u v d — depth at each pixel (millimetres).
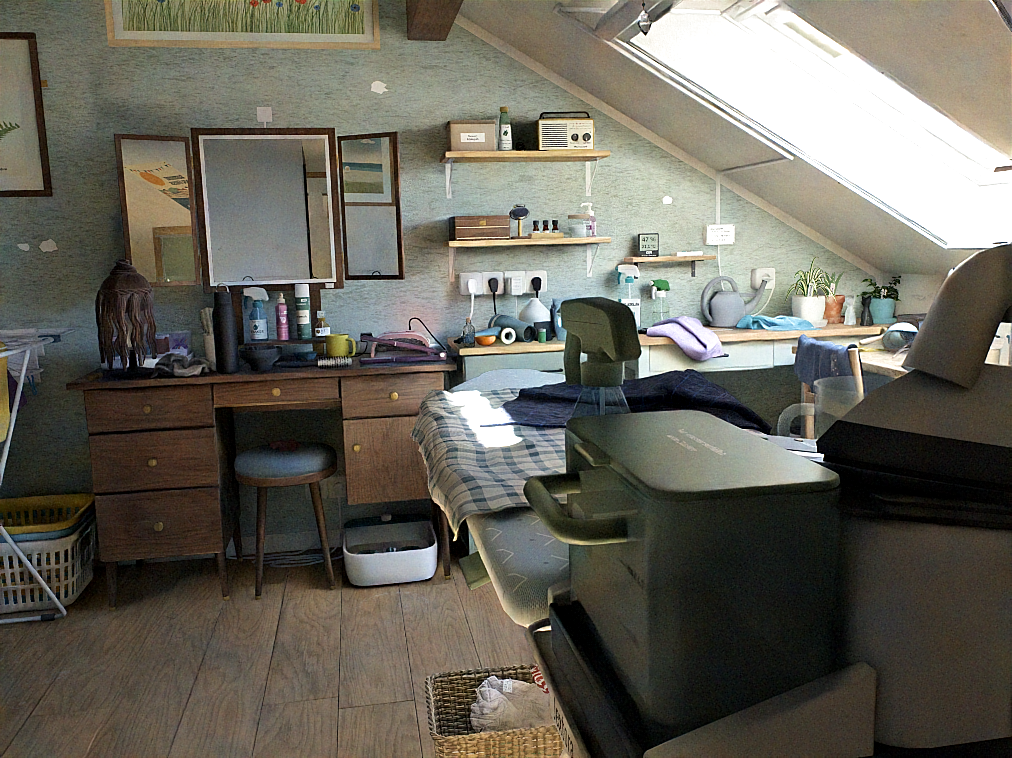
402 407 2820
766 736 398
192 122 3012
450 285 3255
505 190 3240
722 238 3383
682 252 3310
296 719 2107
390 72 3105
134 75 2957
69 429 3086
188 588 2948
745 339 3115
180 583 2994
